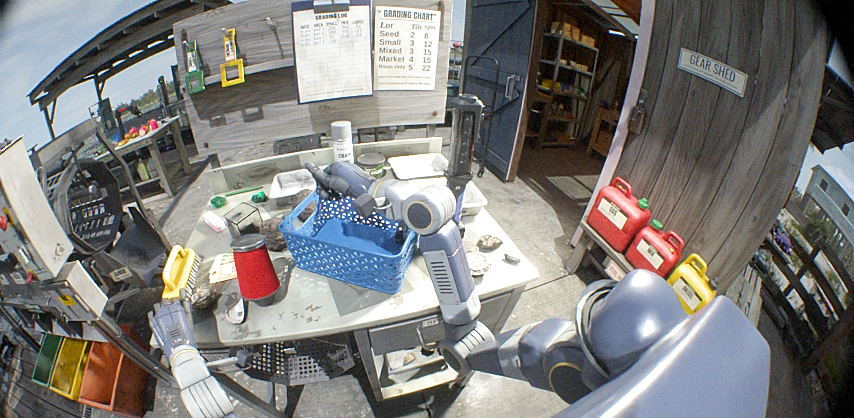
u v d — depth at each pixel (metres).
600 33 3.003
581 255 1.554
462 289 0.405
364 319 0.472
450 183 0.554
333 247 0.472
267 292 0.446
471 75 2.814
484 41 2.372
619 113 3.037
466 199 0.802
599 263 1.448
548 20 2.821
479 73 2.613
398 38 0.688
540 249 1.895
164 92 3.567
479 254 0.583
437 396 1.071
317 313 0.474
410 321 0.541
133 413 0.599
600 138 3.427
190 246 0.590
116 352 0.822
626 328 0.150
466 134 0.487
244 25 0.516
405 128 4.028
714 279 0.684
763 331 0.830
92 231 0.687
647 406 0.072
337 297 0.508
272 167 0.833
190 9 2.039
